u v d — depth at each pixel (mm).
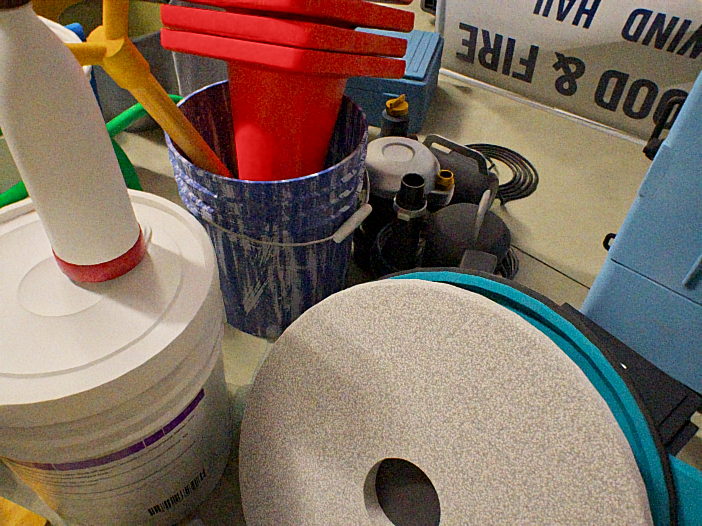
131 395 531
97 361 529
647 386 807
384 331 560
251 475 652
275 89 785
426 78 1419
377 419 564
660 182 765
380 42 804
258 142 828
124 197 563
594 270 1163
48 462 565
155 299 587
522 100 1632
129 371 513
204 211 805
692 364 875
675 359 891
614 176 1401
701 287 802
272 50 699
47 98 455
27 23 436
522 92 1614
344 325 585
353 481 579
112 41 585
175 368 572
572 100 1536
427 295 536
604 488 455
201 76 1224
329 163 1025
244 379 943
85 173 507
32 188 512
